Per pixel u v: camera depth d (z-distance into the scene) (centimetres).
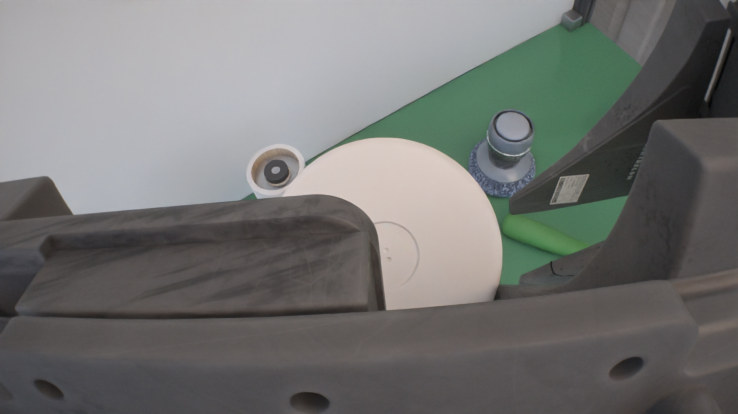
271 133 63.0
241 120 58.0
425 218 13.1
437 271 12.9
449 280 12.9
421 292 12.9
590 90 75.3
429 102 76.0
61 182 47.6
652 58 15.1
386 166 13.3
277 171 52.8
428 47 68.0
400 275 13.0
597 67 77.8
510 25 75.3
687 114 15.6
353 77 63.9
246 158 63.8
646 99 15.3
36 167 44.0
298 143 67.9
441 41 68.6
